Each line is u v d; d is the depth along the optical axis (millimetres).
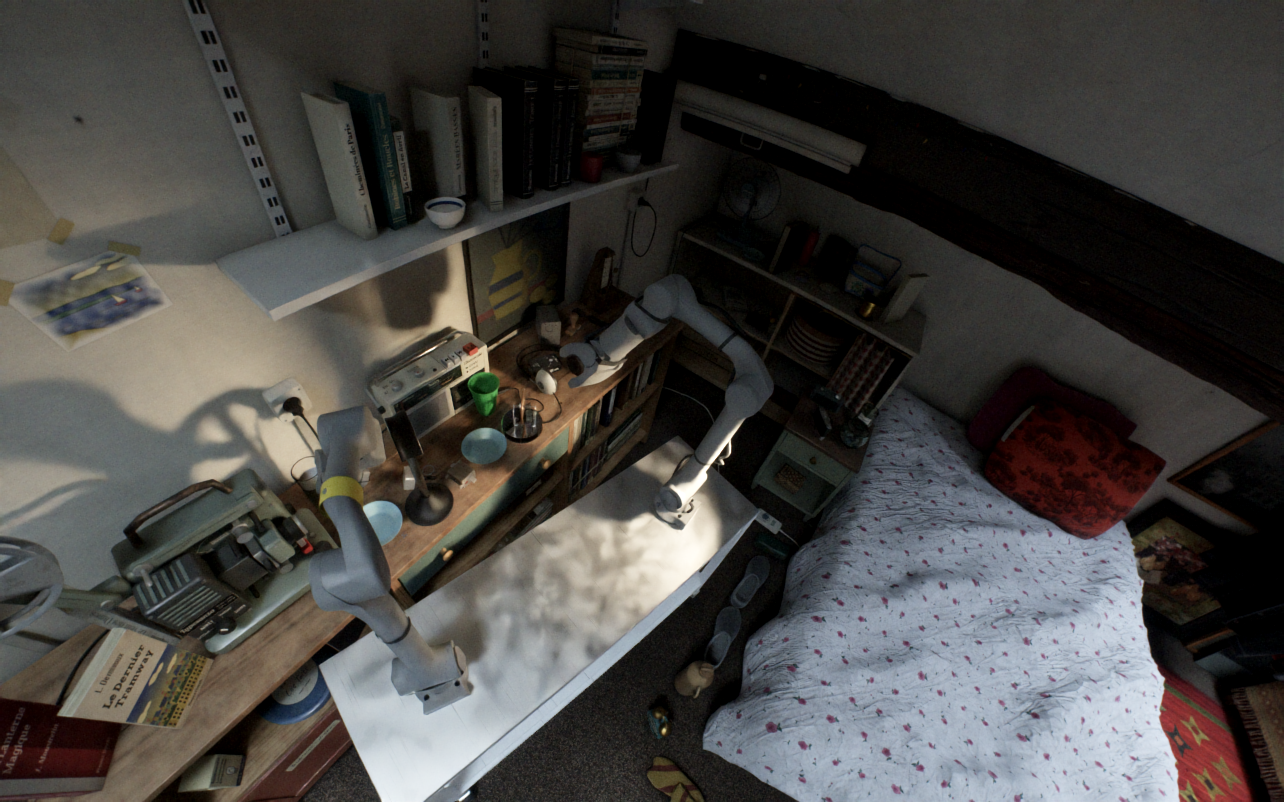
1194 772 1436
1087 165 841
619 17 987
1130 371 1563
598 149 1031
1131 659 1297
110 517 614
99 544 615
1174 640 1878
